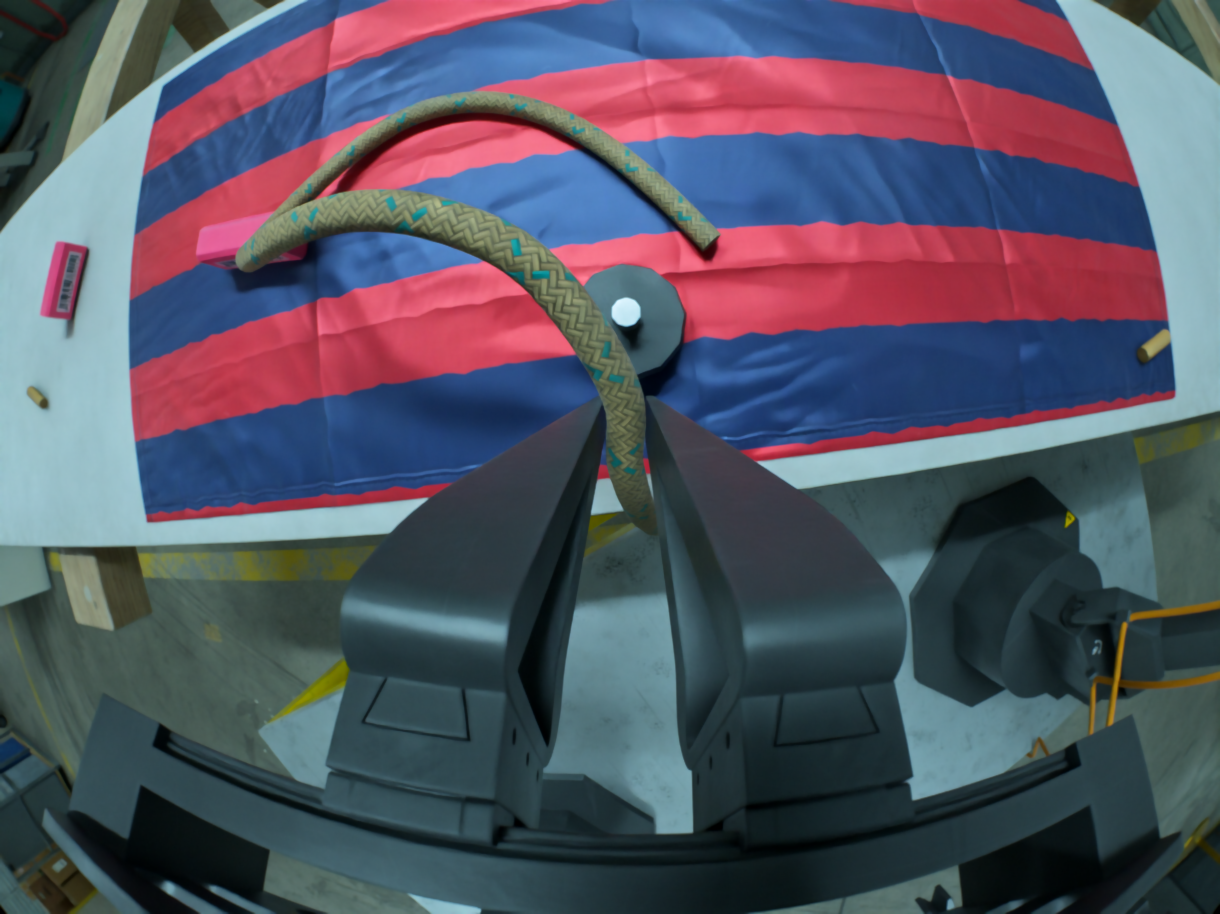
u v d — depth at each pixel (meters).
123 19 0.185
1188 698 0.869
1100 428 0.159
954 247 0.157
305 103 0.166
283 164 0.169
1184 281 0.146
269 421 0.178
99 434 0.187
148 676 1.057
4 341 0.192
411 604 0.051
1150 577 0.349
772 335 0.165
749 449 0.168
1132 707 0.889
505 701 0.050
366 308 0.171
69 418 0.189
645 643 0.383
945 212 0.156
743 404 0.167
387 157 0.166
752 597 0.052
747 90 0.157
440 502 0.069
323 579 0.972
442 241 0.086
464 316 0.170
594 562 0.379
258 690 1.017
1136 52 0.130
